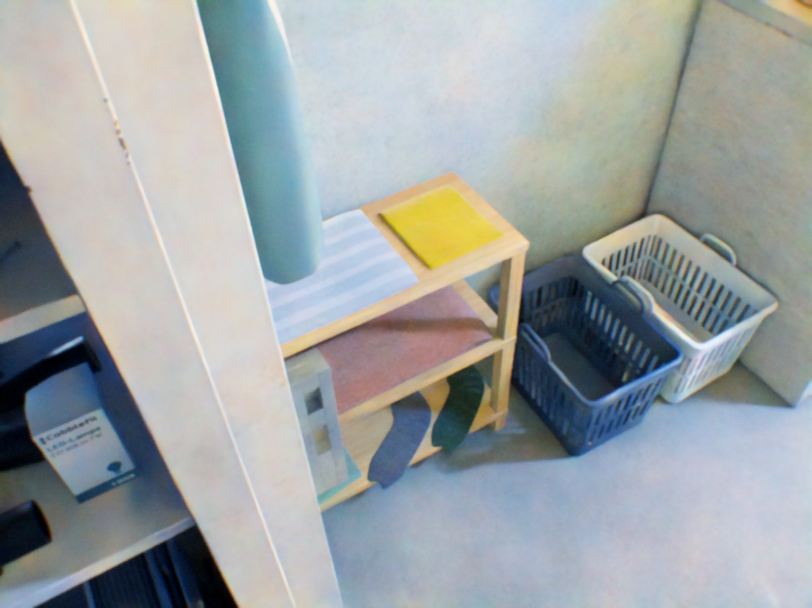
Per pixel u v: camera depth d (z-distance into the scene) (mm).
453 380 1903
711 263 1930
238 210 473
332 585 902
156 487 732
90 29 359
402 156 1505
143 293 461
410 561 1662
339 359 1584
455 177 1587
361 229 1463
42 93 355
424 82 1413
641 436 1866
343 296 1342
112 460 705
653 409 1921
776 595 1582
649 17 1618
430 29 1344
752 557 1641
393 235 1464
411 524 1723
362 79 1336
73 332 880
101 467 703
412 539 1698
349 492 1697
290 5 1177
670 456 1824
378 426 1819
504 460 1832
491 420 1831
